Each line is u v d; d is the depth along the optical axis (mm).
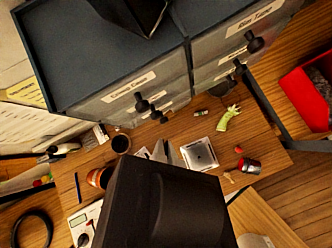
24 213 1418
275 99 546
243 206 718
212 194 109
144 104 235
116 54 202
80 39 212
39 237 1372
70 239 1331
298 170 1342
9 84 333
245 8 188
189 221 92
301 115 524
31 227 1393
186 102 625
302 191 1319
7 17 234
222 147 591
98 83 200
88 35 211
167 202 89
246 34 232
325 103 422
